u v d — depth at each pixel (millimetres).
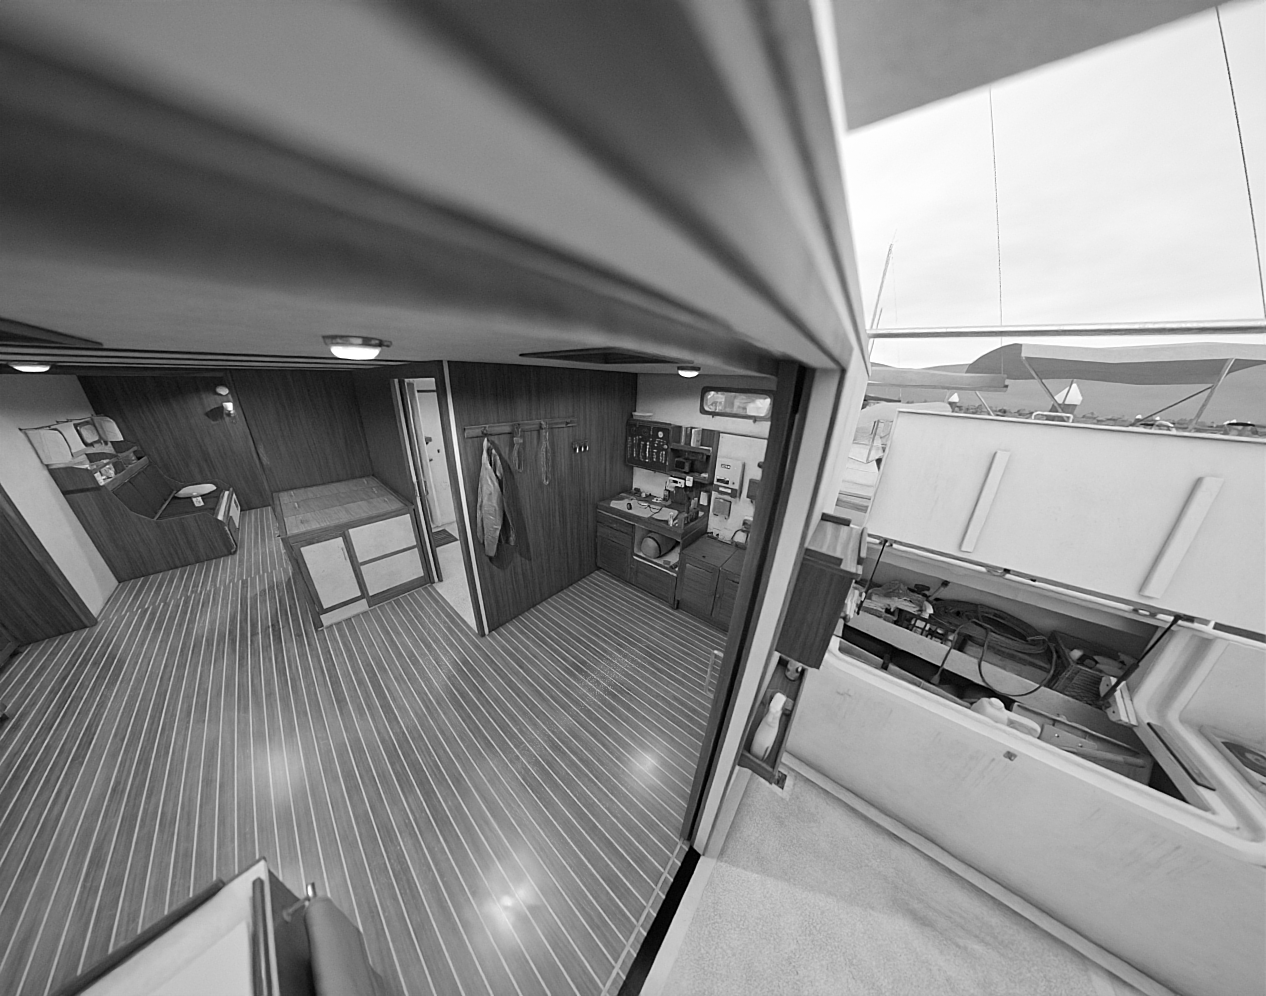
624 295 234
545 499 2584
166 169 84
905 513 1327
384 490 3050
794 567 711
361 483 3232
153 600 2492
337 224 117
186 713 1643
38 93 60
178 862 1093
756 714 1212
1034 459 1063
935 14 151
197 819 1222
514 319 188
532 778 1508
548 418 2405
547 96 51
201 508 3384
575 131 59
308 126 56
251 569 3029
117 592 2549
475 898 1095
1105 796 880
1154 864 832
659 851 1256
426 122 57
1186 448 848
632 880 1167
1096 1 136
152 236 86
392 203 85
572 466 2731
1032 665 1418
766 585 767
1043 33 152
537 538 2618
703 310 206
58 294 369
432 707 1830
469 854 1216
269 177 93
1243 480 787
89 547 2451
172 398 3619
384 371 2368
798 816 1374
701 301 184
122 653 1970
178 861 1095
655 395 3039
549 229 101
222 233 96
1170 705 1076
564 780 1507
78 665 1849
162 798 1273
